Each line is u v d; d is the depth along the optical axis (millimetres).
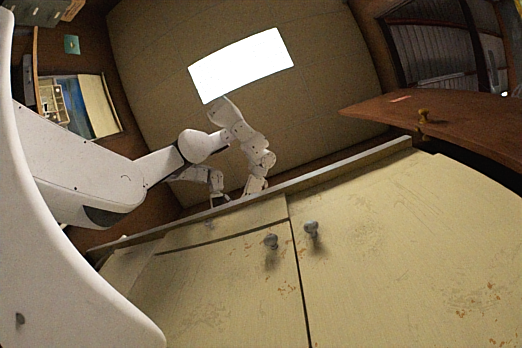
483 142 275
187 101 1883
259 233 452
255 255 382
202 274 377
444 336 78
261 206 577
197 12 1435
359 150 1898
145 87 1773
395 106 959
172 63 1687
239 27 1558
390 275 208
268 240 368
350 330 163
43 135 132
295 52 1689
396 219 297
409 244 234
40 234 52
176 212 2263
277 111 1955
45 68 503
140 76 1708
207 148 792
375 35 1346
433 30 2270
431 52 2597
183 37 1563
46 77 578
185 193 2352
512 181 394
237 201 641
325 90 1854
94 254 824
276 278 303
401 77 1398
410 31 2430
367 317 169
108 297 87
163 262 472
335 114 1960
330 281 253
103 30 1238
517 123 177
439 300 125
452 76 2577
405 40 2570
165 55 1636
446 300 117
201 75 1769
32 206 51
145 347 88
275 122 2003
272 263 342
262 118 1984
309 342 175
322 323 191
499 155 207
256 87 1847
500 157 204
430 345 82
